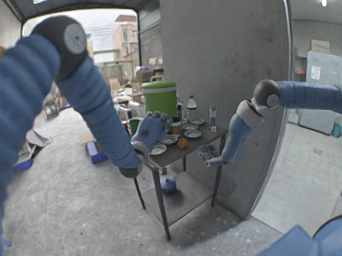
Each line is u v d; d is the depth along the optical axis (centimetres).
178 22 96.5
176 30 101.4
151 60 817.5
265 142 72.3
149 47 796.5
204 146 52.0
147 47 814.6
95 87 22.0
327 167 123.4
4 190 6.4
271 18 46.4
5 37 217.8
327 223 9.3
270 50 54.6
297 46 229.4
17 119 8.4
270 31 50.2
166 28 109.8
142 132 57.0
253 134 77.9
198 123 92.5
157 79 451.7
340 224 6.2
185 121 100.0
